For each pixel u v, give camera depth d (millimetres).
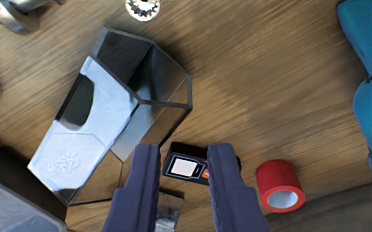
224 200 114
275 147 462
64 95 409
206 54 373
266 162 478
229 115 428
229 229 102
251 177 501
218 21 349
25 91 406
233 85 399
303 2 338
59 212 483
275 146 461
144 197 116
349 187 512
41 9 344
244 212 108
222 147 146
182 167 457
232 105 418
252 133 447
